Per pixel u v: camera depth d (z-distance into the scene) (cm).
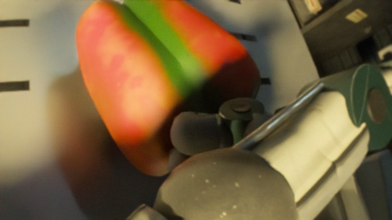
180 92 11.3
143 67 11.2
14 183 12.6
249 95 12.4
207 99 11.9
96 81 12.2
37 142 13.9
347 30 119.8
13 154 13.0
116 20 11.9
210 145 9.1
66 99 15.5
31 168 13.3
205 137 9.0
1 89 89.0
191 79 11.7
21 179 12.9
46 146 14.1
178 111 11.2
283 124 5.2
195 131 9.0
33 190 13.0
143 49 11.4
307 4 117.9
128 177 15.9
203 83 11.8
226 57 12.0
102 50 11.7
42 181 13.4
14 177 12.7
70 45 16.7
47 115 14.7
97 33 12.0
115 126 12.2
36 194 13.0
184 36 11.9
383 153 27.0
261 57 25.6
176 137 9.2
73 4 17.7
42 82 15.1
